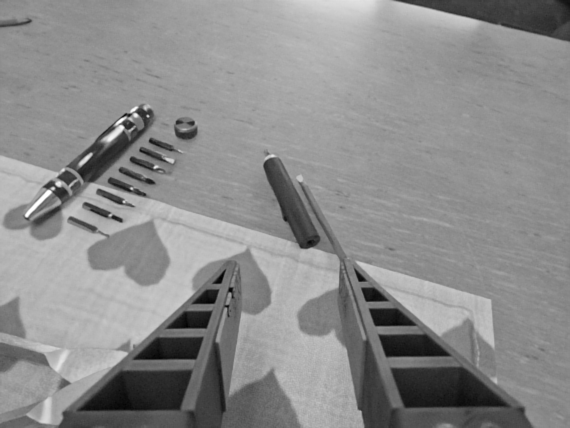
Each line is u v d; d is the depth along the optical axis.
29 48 0.303
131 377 0.088
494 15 2.318
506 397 0.077
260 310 0.188
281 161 0.241
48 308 0.177
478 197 0.255
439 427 0.070
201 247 0.207
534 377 0.184
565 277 0.222
